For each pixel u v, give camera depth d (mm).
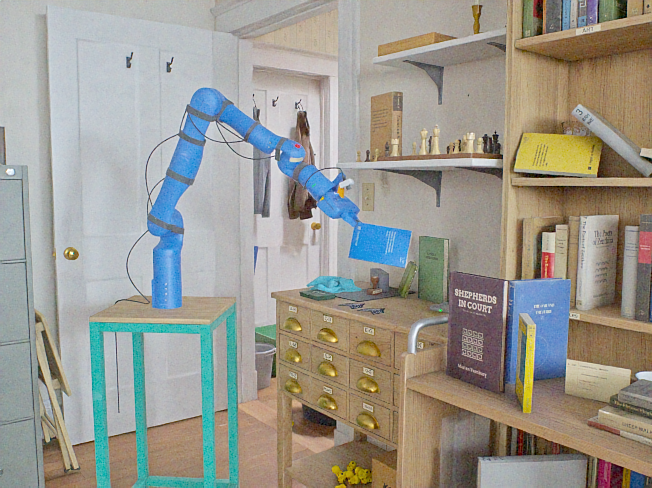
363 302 2002
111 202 2871
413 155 1713
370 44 2366
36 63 2788
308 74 4370
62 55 2673
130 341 2982
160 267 1972
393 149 1816
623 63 1565
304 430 3052
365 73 2399
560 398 1234
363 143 2434
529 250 1549
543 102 1624
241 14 3073
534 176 1624
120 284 2929
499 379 1253
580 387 1243
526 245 1555
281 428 2216
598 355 1670
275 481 2530
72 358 2810
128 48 2855
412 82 2204
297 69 4279
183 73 3029
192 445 2876
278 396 2218
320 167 4598
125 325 1857
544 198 1663
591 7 1375
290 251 4513
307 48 4342
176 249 1987
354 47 2411
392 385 1734
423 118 2173
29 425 2275
